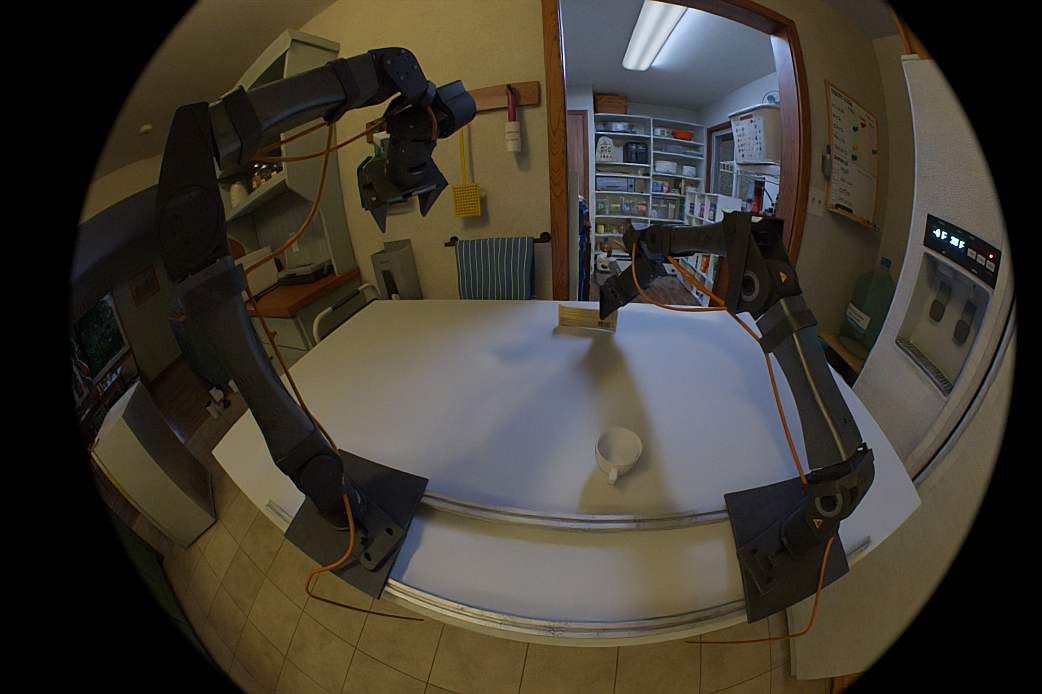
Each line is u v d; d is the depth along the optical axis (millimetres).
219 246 102
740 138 929
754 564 159
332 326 944
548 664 389
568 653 426
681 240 384
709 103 2122
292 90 94
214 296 94
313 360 609
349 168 840
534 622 161
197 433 871
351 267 1038
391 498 282
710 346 611
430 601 174
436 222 939
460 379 550
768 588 124
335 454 213
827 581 88
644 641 134
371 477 306
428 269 1045
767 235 256
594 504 307
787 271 232
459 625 161
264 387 142
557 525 268
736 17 367
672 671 285
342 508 213
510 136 701
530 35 546
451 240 966
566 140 744
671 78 1720
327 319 914
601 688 282
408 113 223
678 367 550
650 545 244
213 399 1265
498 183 845
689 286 2907
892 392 264
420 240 984
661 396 479
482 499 318
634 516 268
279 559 501
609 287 602
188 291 73
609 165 3151
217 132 55
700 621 130
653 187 2938
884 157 356
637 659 367
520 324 751
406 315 837
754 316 262
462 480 344
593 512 297
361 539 208
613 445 369
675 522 250
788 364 211
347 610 442
